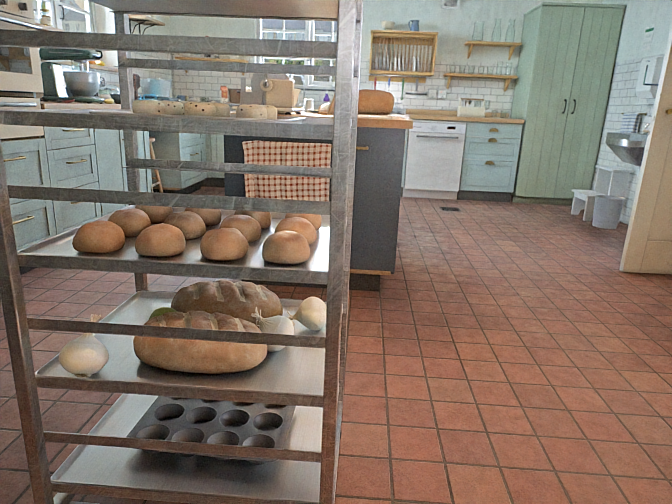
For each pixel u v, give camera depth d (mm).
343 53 690
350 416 1560
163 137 4604
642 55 4493
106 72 4378
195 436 1118
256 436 1105
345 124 717
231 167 1221
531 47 5126
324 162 2373
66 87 3515
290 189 2408
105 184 3341
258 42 716
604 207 4337
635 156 4022
